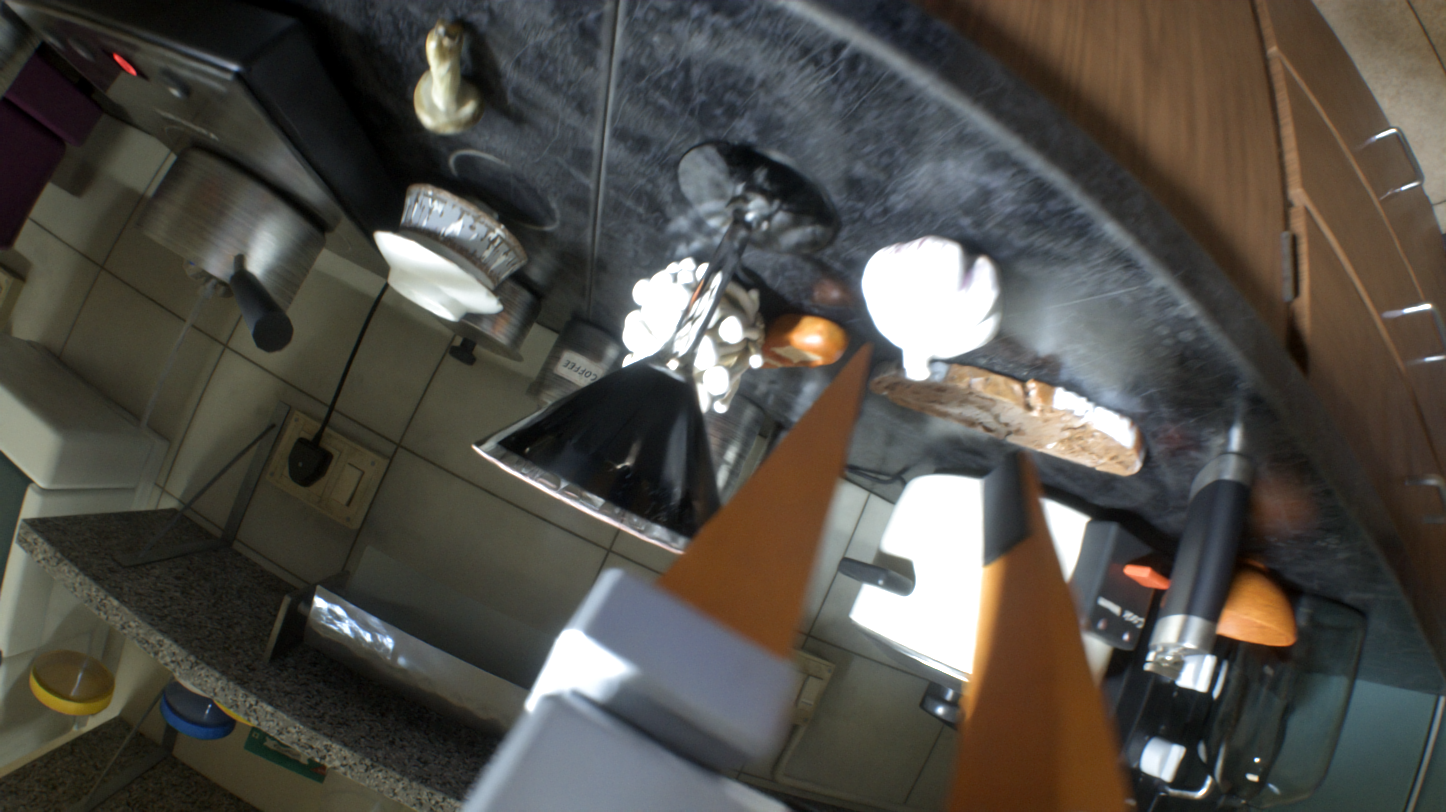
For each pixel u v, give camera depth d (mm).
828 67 154
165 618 370
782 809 56
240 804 544
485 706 448
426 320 666
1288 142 258
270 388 616
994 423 313
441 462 656
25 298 527
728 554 71
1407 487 267
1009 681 89
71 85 423
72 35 180
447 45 194
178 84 205
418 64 236
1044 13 193
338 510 598
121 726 511
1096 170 153
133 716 532
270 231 350
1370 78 400
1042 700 78
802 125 185
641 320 345
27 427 372
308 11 212
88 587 333
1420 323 314
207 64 181
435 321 668
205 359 598
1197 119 214
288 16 200
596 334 572
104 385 558
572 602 673
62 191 549
